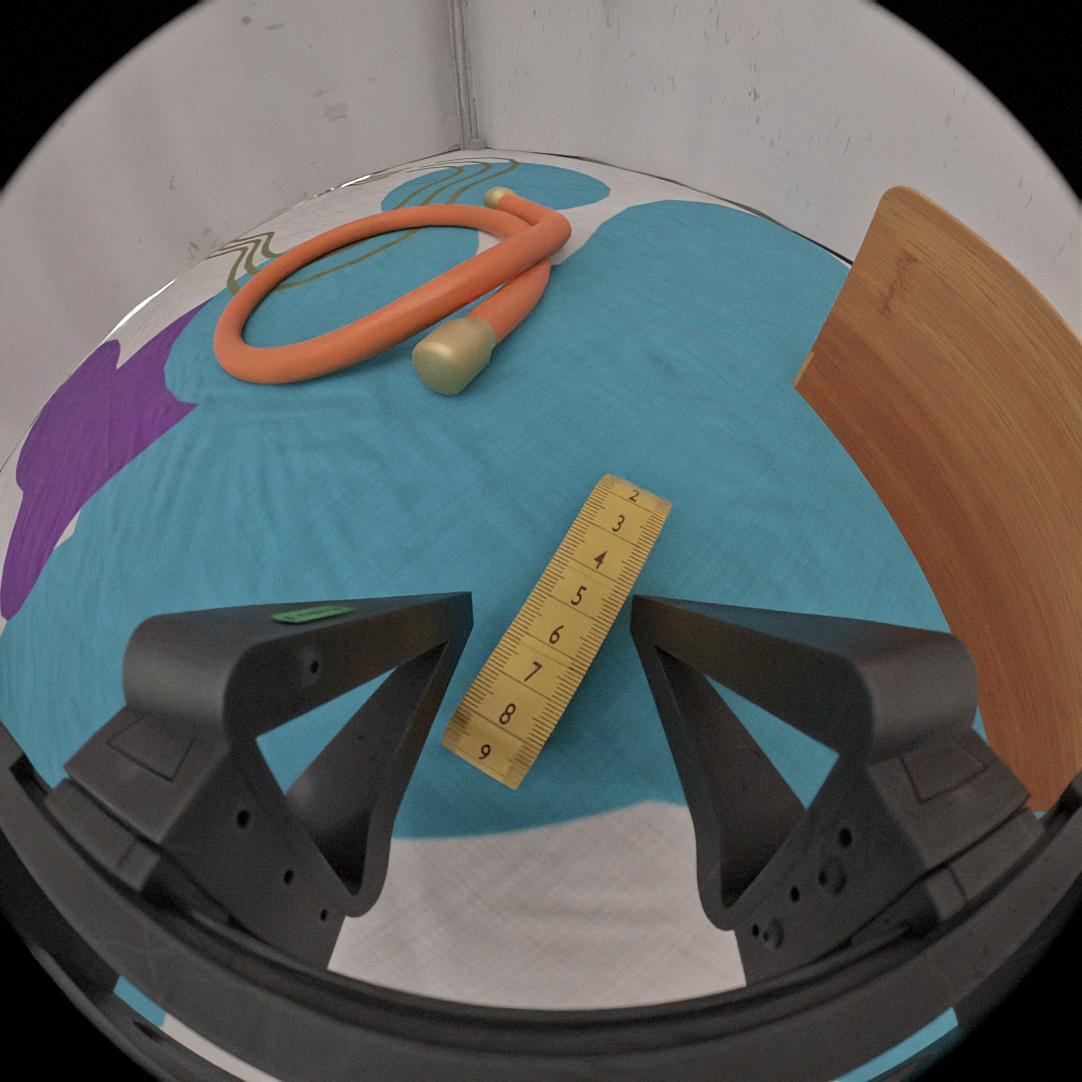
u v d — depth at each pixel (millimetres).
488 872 81
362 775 57
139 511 130
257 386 159
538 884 80
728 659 53
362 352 142
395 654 62
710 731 65
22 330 133
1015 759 64
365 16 139
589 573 92
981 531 82
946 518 97
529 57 238
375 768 59
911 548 117
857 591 111
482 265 137
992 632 81
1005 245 97
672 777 91
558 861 83
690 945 69
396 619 62
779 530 121
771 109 177
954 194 110
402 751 64
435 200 269
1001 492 70
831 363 126
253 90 157
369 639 54
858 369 115
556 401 144
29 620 104
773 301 187
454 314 173
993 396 63
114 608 110
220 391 161
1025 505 61
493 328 140
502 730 77
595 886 79
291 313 188
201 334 194
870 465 127
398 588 114
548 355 157
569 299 177
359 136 314
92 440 160
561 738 97
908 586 111
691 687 75
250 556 119
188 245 266
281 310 192
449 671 88
